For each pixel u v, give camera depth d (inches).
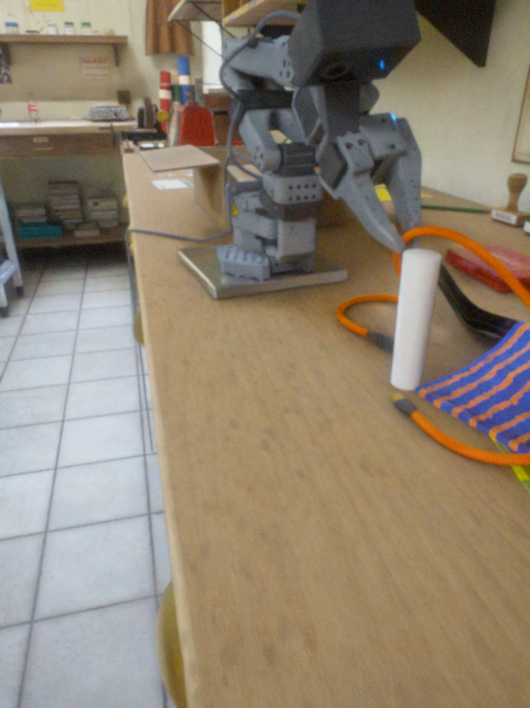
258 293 21.26
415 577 8.93
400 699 7.15
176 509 10.41
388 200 38.46
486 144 36.26
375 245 27.66
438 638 7.94
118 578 52.25
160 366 15.76
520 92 32.69
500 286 21.01
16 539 56.86
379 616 8.28
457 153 39.51
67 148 124.15
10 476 66.13
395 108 47.56
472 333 16.58
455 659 7.65
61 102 142.04
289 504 10.51
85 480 65.36
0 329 106.67
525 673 7.46
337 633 8.02
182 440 12.44
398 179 15.07
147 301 20.59
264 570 9.08
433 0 32.95
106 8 135.57
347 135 14.40
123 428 75.32
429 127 42.69
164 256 26.09
